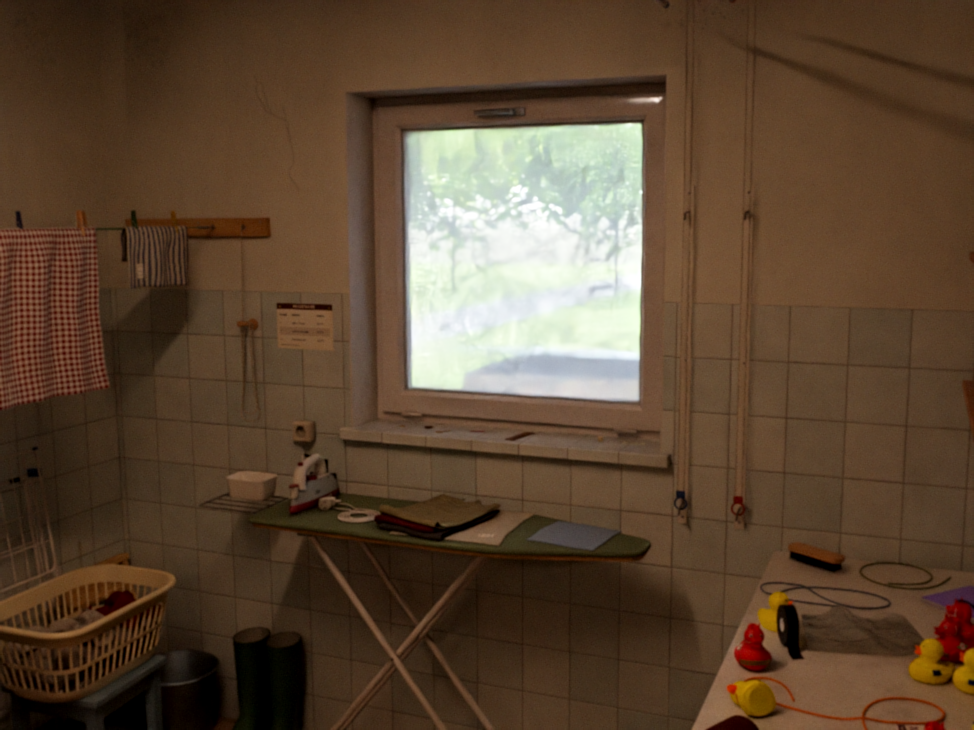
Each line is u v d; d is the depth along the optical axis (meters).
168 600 3.767
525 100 3.165
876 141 2.662
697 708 3.044
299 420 3.426
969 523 2.692
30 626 3.141
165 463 3.690
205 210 3.486
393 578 3.387
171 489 3.695
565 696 3.203
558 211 3.198
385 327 3.450
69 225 3.492
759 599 2.499
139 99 3.533
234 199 3.436
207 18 3.388
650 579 3.049
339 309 3.336
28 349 2.736
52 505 3.482
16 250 2.689
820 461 2.819
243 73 3.361
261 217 3.405
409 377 3.470
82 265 2.883
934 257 2.644
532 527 2.965
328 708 3.554
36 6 3.311
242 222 3.409
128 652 3.095
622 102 3.052
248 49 3.343
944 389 2.675
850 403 2.769
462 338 3.374
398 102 3.350
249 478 3.394
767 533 2.899
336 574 3.059
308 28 3.250
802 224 2.758
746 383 2.865
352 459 3.389
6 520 3.304
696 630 3.015
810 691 2.011
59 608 3.530
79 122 3.509
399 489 3.335
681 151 2.856
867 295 2.718
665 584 3.033
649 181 3.051
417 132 3.342
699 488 2.958
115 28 3.535
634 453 2.984
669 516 3.002
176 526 3.708
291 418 3.460
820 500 2.832
